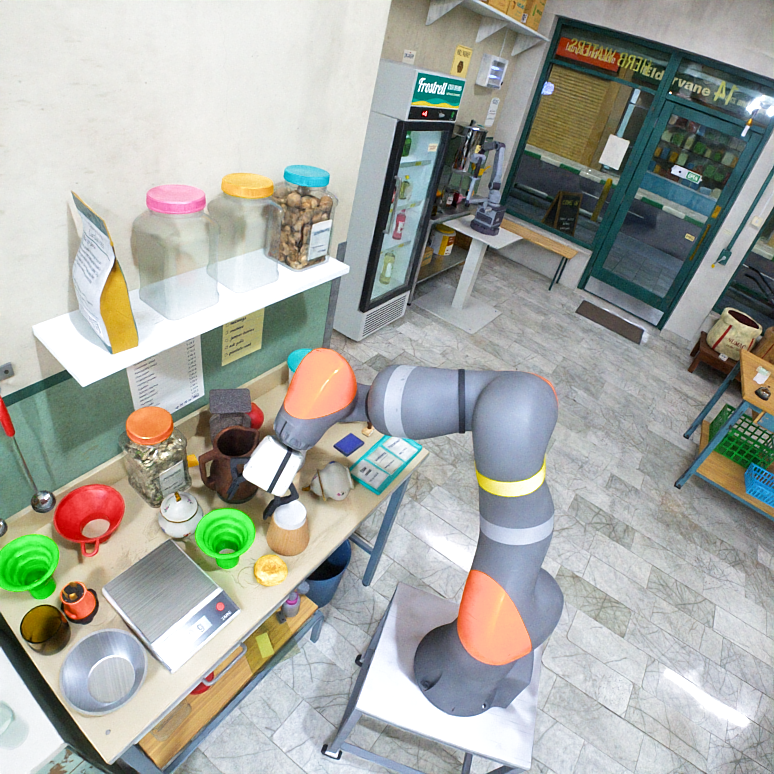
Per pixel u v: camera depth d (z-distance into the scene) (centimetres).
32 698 74.0
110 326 72.2
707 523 264.4
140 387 106.5
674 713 170.5
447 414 82.0
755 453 276.8
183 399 121.4
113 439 106.8
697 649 195.9
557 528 240.7
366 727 150.6
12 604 82.5
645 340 450.2
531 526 77.0
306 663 164.4
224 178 88.6
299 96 100.5
